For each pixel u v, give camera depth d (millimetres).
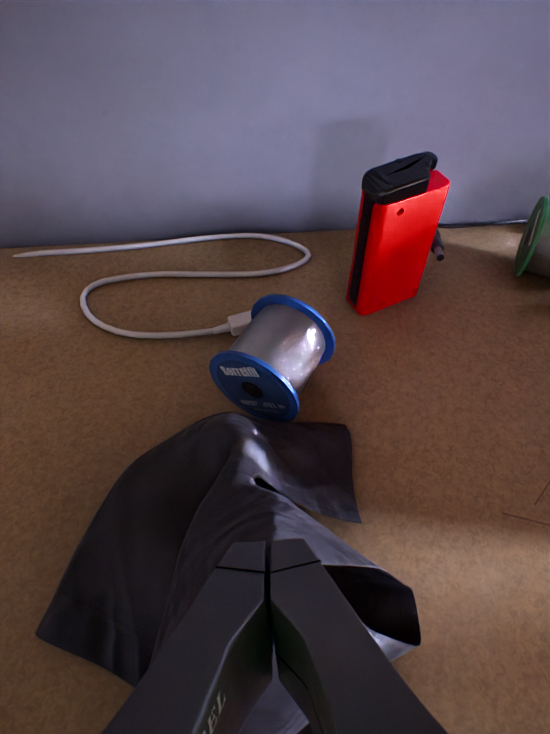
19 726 225
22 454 305
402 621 213
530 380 340
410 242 333
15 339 358
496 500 290
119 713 92
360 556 175
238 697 111
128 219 410
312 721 111
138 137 357
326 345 316
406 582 263
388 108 357
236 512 205
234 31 310
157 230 421
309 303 381
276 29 311
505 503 289
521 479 298
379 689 93
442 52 331
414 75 341
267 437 277
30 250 414
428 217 322
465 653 244
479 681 237
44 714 228
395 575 265
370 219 310
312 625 108
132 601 240
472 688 235
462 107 361
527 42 331
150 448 308
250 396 305
